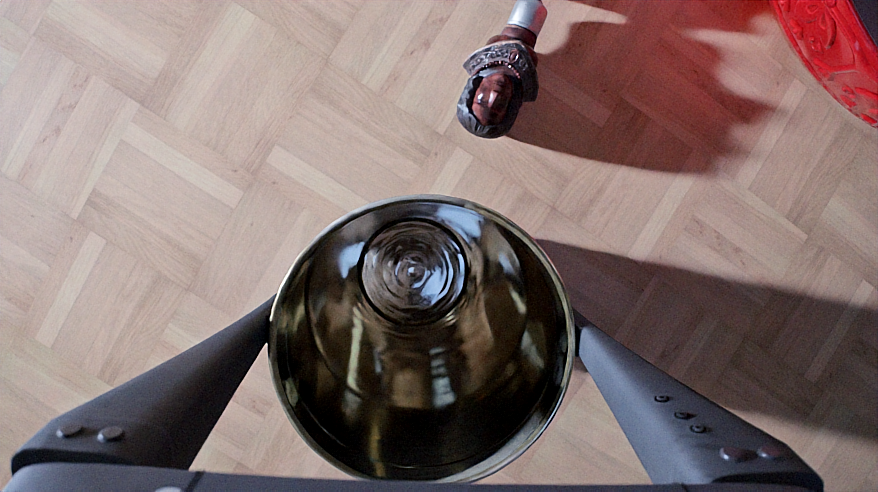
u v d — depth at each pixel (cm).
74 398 33.2
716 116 34.6
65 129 31.5
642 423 13.3
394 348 29.9
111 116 31.7
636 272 35.3
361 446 20.2
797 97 35.0
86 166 31.9
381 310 33.7
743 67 34.5
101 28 31.1
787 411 37.2
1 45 30.7
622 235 34.9
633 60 33.9
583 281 35.0
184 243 32.8
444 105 33.2
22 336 32.5
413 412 23.8
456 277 33.8
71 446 9.8
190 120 32.1
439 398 24.8
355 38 32.4
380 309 33.7
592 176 34.4
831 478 38.2
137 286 32.8
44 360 32.8
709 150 34.8
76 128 31.6
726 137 34.8
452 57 33.0
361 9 32.3
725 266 35.7
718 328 36.1
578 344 18.9
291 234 33.3
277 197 33.0
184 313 33.2
